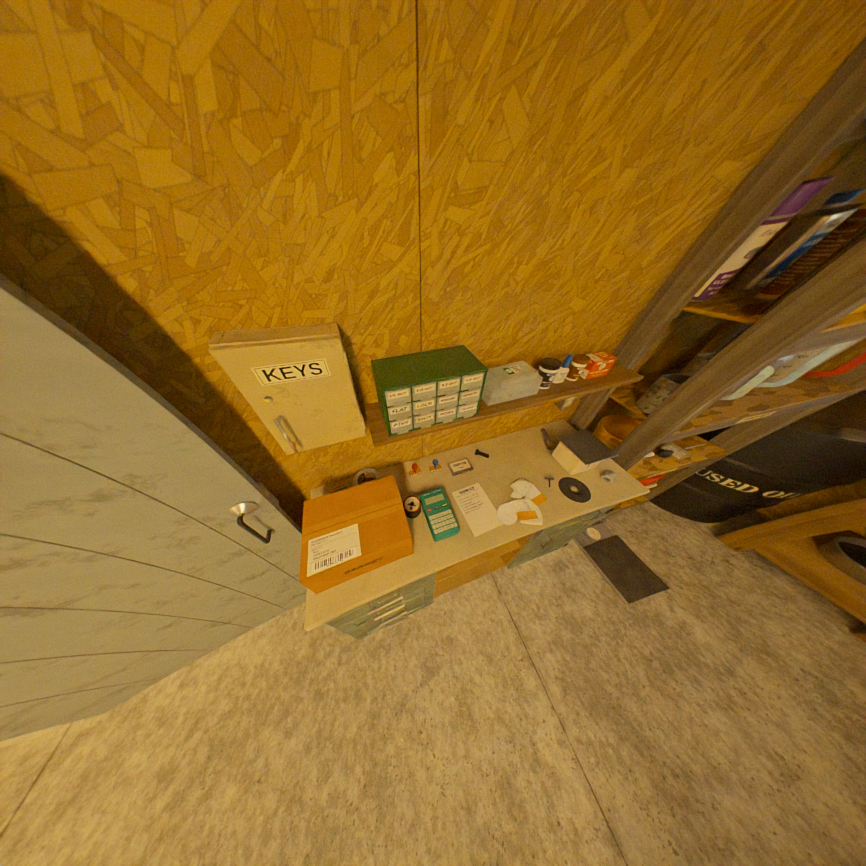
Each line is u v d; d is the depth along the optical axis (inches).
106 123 15.92
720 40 22.84
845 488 68.24
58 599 29.79
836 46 26.46
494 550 50.99
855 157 34.34
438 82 18.00
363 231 20.90
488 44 18.04
